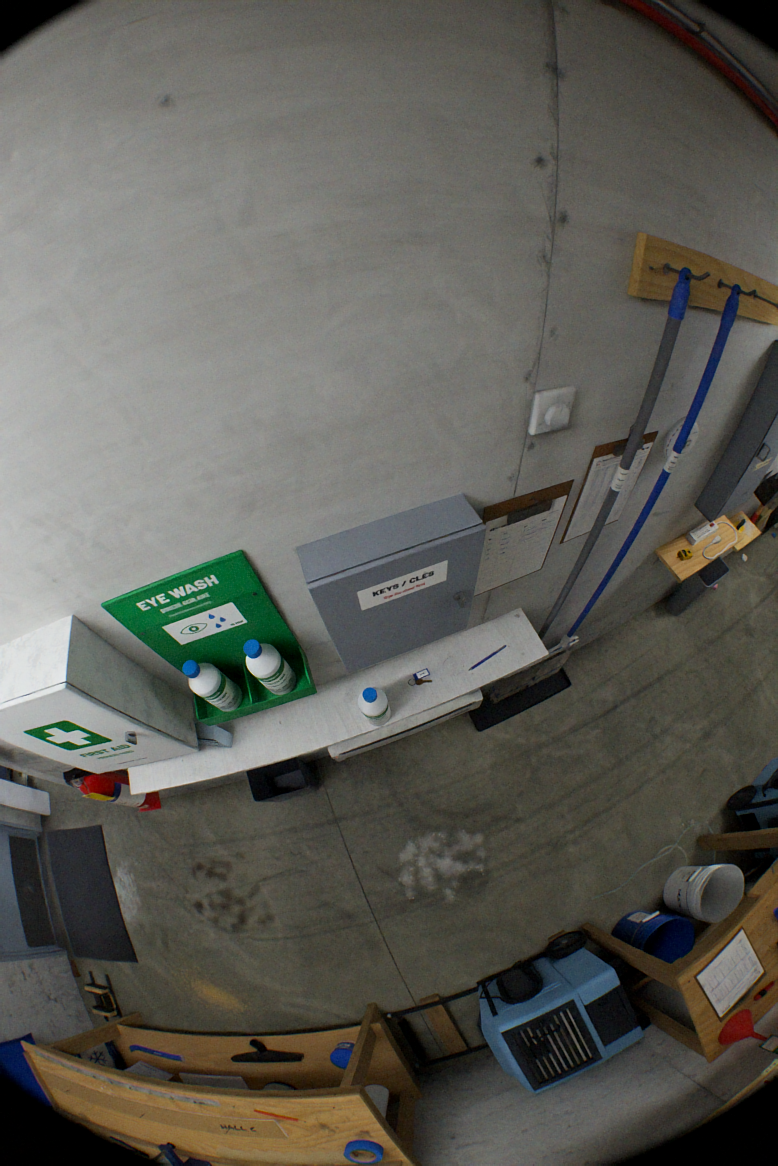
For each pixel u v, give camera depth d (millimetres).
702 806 1362
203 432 406
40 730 494
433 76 157
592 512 880
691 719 1679
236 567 585
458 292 378
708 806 1351
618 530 1037
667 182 266
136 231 208
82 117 87
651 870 1229
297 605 736
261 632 748
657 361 484
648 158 237
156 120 128
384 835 1554
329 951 1178
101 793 936
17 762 847
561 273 383
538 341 464
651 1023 486
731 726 1588
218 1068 532
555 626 1497
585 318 449
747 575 2193
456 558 646
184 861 1442
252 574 612
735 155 193
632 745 1668
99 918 1125
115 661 608
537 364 496
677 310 396
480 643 1105
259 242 269
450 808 1613
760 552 2303
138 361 309
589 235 340
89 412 320
